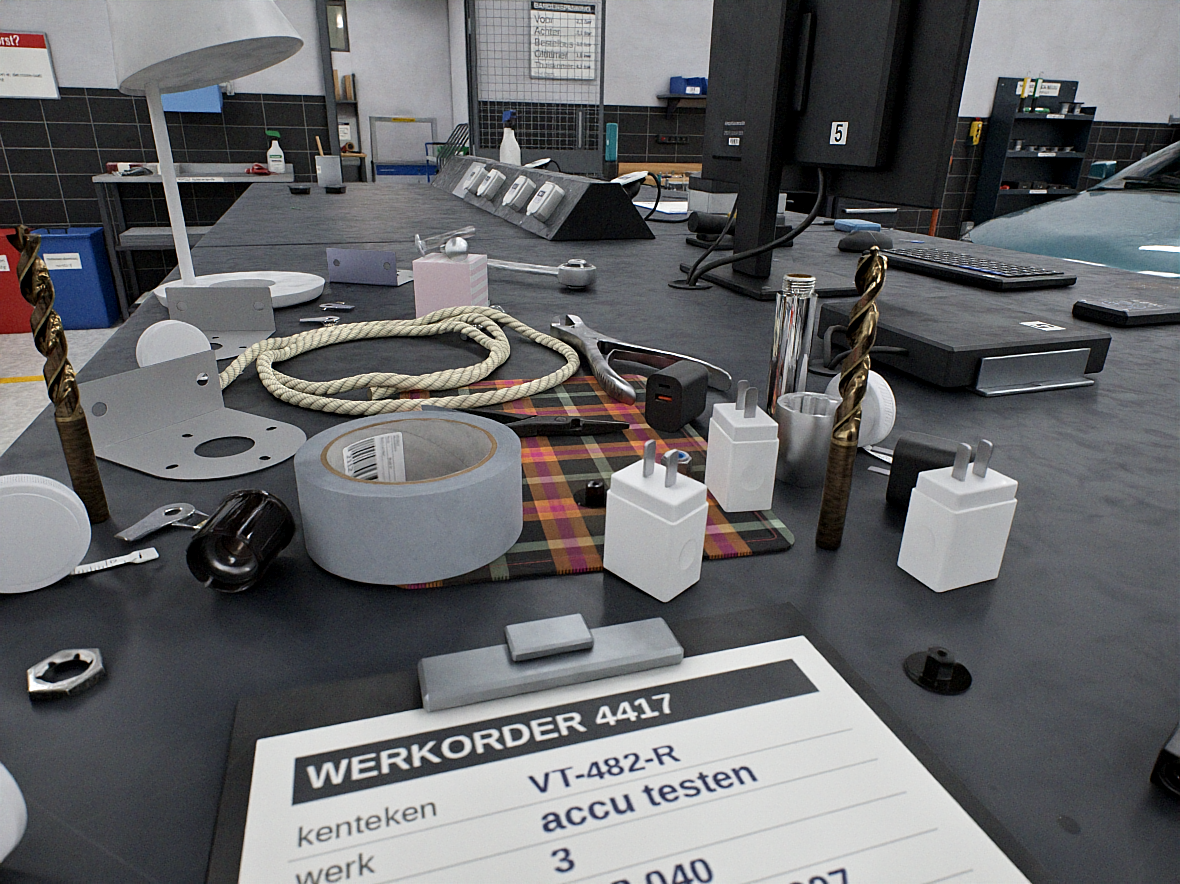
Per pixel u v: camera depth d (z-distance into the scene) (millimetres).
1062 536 404
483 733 259
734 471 408
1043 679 296
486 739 257
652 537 332
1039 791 245
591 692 279
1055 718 276
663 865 214
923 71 803
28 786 239
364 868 211
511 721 265
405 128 10374
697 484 335
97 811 231
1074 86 6997
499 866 213
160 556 368
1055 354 643
